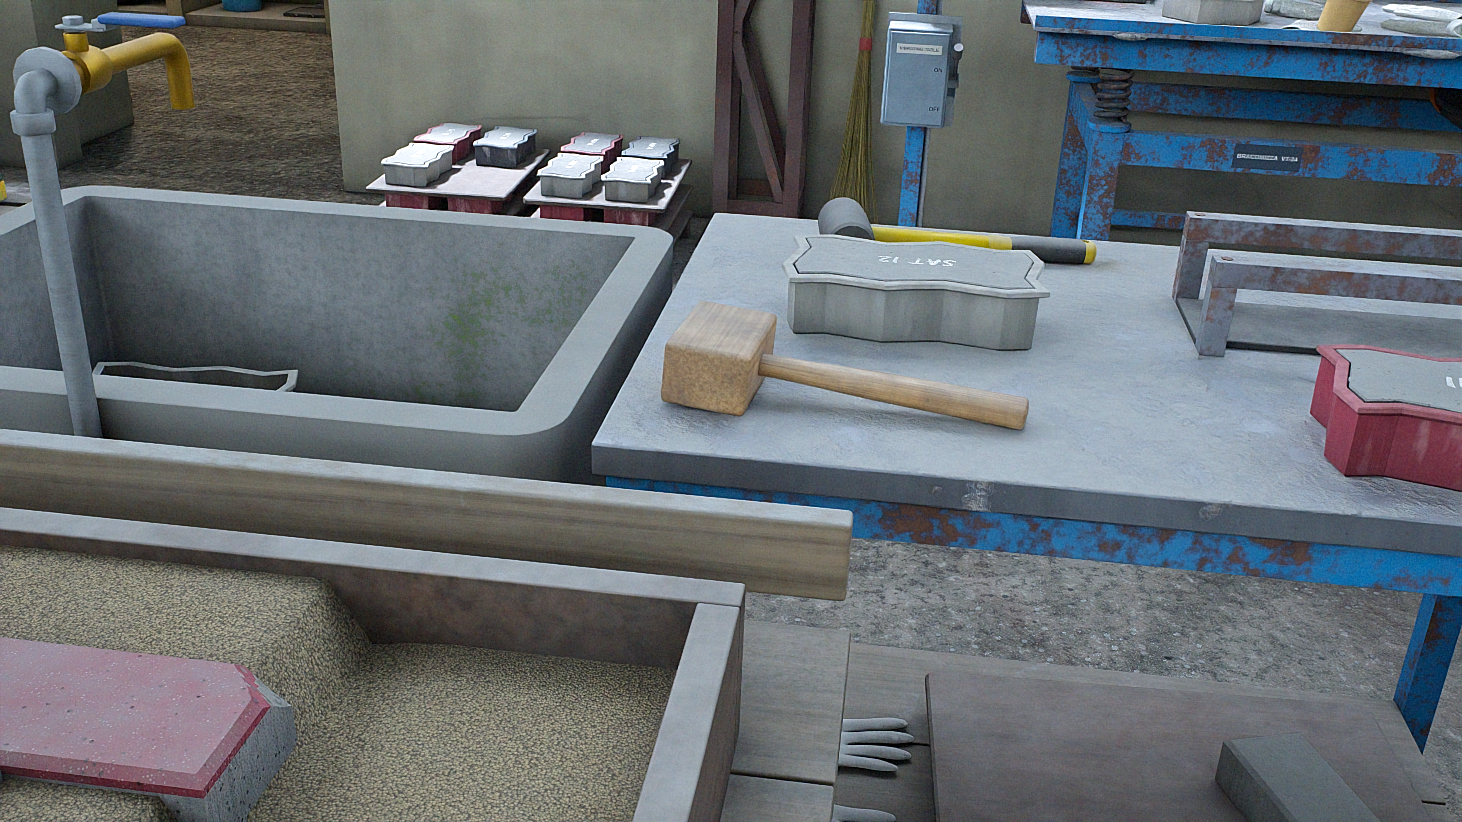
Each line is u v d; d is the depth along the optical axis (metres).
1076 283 1.522
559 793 0.727
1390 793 1.585
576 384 1.219
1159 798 1.563
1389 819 1.544
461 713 0.786
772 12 4.198
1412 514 1.050
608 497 0.924
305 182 4.713
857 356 1.303
